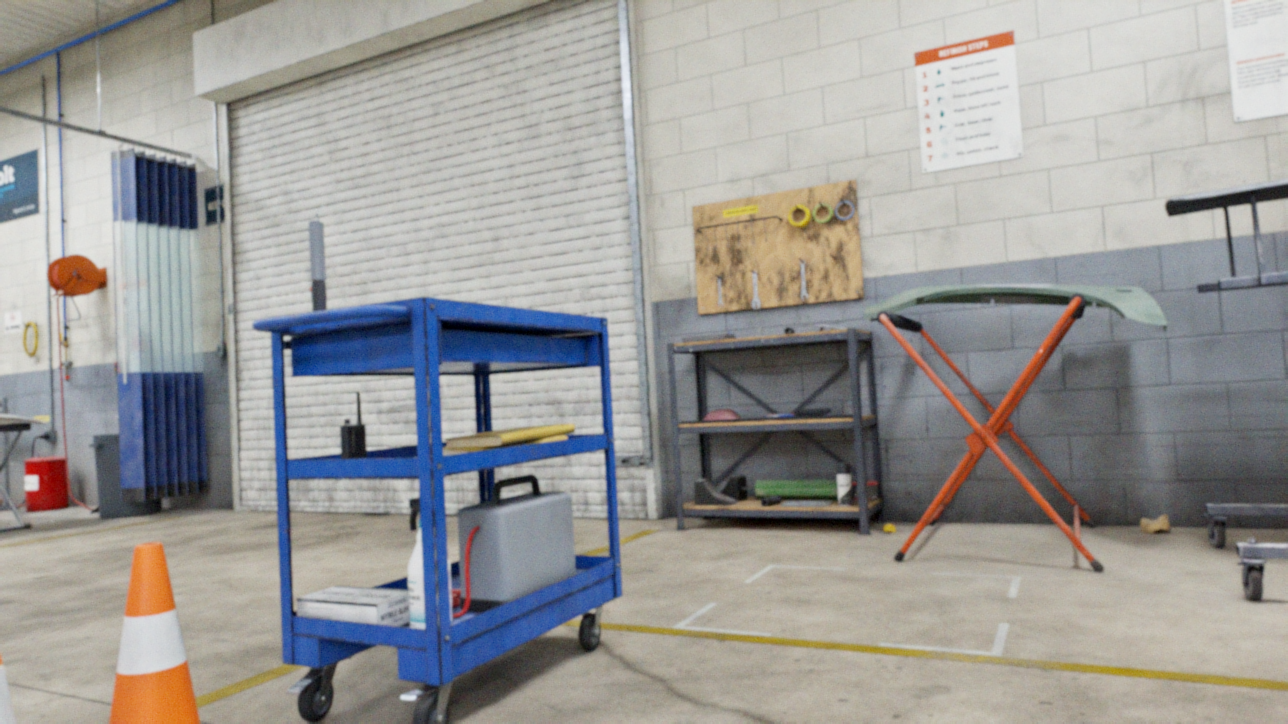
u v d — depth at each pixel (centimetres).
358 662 230.6
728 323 454.4
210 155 653.9
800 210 432.0
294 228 604.2
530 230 508.8
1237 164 350.9
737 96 453.5
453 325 191.5
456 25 525.3
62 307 744.1
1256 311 347.3
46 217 754.1
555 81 504.2
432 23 520.8
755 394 446.9
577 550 382.6
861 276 419.3
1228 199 302.1
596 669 213.5
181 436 629.8
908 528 392.2
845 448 424.6
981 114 396.4
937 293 337.7
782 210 438.5
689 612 263.9
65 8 703.1
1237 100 350.7
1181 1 360.6
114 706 154.7
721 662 213.6
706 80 462.0
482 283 524.9
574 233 494.3
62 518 636.5
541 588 202.1
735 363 452.3
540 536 208.1
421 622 176.6
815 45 434.1
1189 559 298.4
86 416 725.5
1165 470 361.3
